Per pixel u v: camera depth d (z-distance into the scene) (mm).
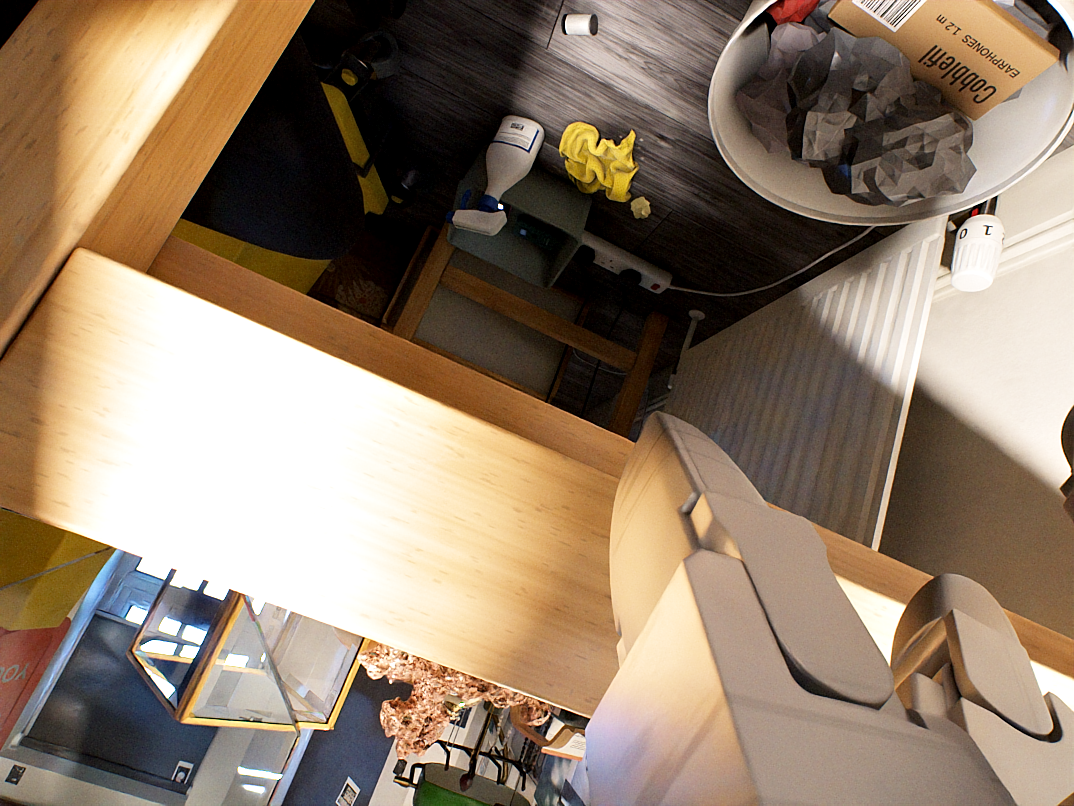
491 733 2008
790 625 53
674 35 809
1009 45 436
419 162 1297
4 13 427
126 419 167
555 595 187
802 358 902
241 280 224
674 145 991
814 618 55
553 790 1392
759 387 989
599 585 191
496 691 242
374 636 173
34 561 876
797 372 897
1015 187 807
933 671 123
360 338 231
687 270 1312
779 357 968
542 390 1556
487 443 191
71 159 174
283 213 569
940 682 107
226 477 171
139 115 181
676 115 932
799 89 489
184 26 189
